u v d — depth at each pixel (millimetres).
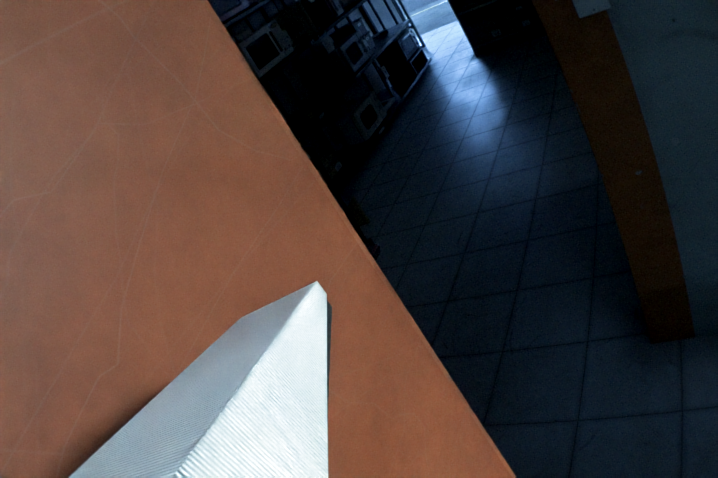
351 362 128
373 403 131
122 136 89
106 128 87
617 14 1029
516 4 4615
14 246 70
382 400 134
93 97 85
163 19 101
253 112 118
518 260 2280
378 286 143
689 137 1128
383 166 3954
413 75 5283
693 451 1198
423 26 7727
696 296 1387
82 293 78
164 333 89
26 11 76
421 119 4366
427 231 2881
